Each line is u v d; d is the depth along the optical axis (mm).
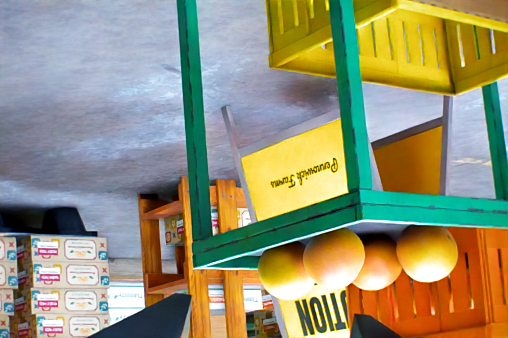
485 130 4189
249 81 3368
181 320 93
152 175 4503
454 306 1864
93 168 4306
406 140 3485
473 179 5087
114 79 3245
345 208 1645
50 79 3194
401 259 1789
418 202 1686
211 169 4480
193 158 1988
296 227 1735
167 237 4824
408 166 3442
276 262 1856
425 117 3937
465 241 1853
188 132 2006
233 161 4374
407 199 1673
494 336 1787
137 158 4205
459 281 1858
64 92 3327
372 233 1887
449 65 2395
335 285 1755
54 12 2688
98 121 3667
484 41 2321
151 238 4810
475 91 3654
